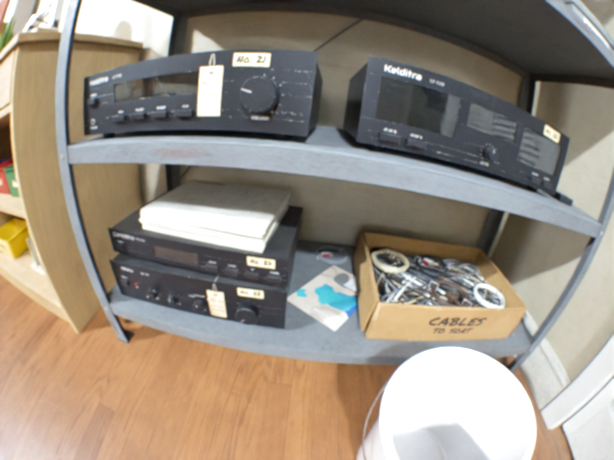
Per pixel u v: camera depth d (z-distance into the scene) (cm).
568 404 32.4
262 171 78.9
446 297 57.9
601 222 33.2
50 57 24.0
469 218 83.1
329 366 60.7
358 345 50.3
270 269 44.5
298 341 49.7
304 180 79.9
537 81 51.5
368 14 53.0
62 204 43.1
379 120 31.8
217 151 30.4
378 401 52.0
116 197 66.8
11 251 47.7
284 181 80.3
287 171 31.5
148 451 30.7
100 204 59.3
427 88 30.6
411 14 47.9
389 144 33.4
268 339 49.0
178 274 45.8
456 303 53.1
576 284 38.9
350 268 75.7
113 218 66.6
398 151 41.3
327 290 65.4
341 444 41.7
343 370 59.9
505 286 57.7
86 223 53.8
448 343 51.6
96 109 29.2
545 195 39.4
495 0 25.8
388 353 48.8
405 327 50.0
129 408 37.8
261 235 42.5
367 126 32.3
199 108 30.0
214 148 30.2
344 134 54.4
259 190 59.9
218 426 41.4
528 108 59.1
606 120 30.7
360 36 58.3
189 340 60.4
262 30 58.0
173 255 45.6
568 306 46.0
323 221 86.3
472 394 36.2
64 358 40.0
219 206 49.2
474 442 31.7
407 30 56.0
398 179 31.3
